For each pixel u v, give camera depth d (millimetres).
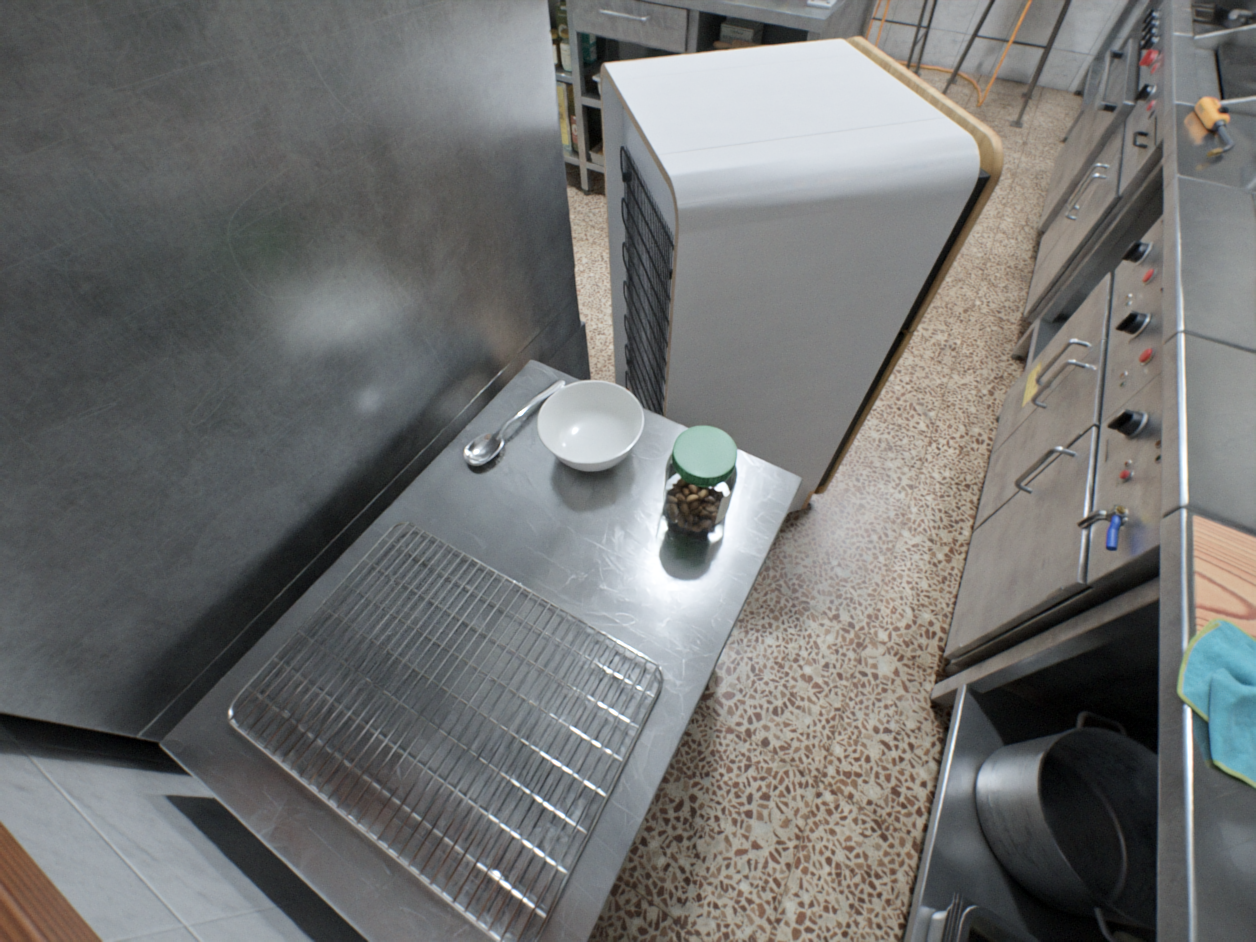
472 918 442
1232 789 524
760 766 1297
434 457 802
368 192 532
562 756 524
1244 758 532
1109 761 1034
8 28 301
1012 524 1263
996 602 1160
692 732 1341
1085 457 1072
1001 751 1099
